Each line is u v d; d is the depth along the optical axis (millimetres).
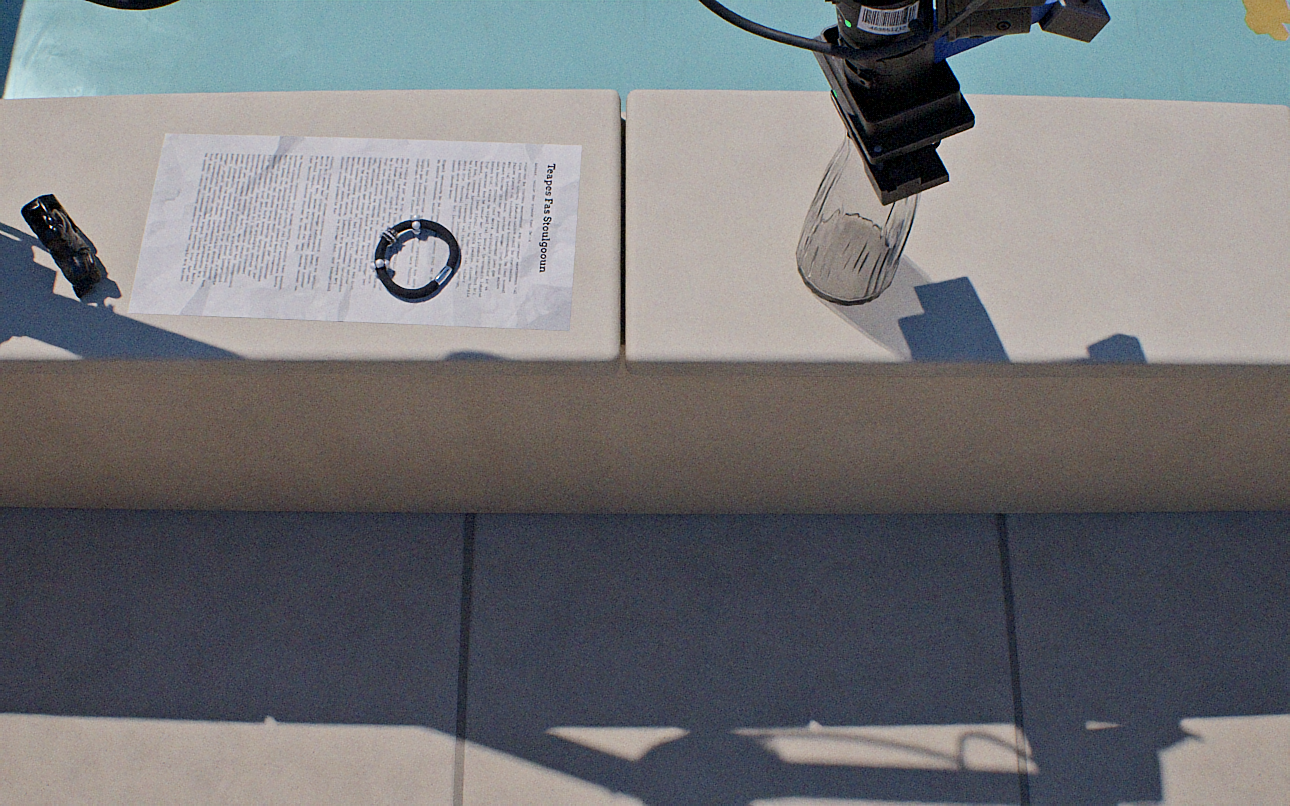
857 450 1315
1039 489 1435
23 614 1477
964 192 1086
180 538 1512
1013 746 1426
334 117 1111
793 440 1288
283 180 1088
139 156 1098
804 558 1505
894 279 1056
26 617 1476
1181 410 1212
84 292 1040
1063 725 1435
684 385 1158
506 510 1508
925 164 830
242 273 1056
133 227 1073
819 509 1502
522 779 1414
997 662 1461
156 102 1118
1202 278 1058
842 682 1453
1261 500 1480
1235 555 1505
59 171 1093
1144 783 1410
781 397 1184
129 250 1065
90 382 1155
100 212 1078
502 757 1423
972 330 1040
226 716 1438
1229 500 1479
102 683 1449
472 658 1463
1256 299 1051
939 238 1070
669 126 1108
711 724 1436
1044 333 1039
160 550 1507
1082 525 1519
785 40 803
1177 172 1095
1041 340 1037
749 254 1064
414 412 1221
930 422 1242
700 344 1035
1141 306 1048
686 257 1063
